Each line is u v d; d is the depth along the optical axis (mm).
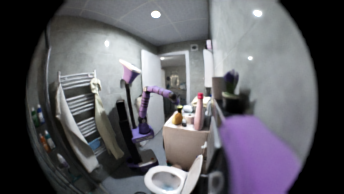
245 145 72
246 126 107
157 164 1068
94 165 551
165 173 760
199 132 793
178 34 1424
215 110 401
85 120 612
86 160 475
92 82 650
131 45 1247
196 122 787
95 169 568
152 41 1691
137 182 810
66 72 373
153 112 1970
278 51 51
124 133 830
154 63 1864
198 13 722
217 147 216
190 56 1824
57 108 253
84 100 651
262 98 143
